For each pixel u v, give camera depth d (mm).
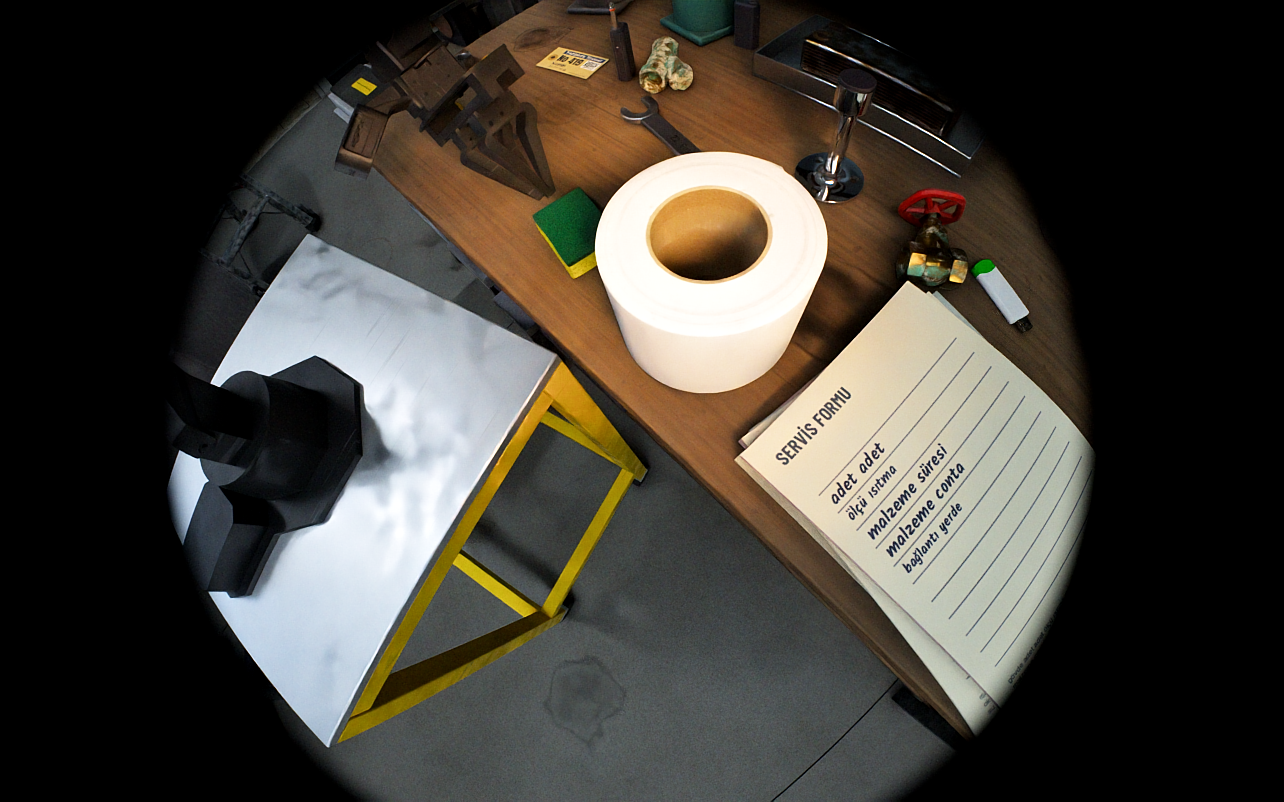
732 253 327
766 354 292
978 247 337
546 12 554
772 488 311
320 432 412
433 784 1071
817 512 284
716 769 980
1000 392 282
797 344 342
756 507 313
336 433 420
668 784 988
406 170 489
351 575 383
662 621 1107
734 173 271
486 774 1061
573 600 1132
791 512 304
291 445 374
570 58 497
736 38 447
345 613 373
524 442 439
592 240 375
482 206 444
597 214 383
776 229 253
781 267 246
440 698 1141
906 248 327
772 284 244
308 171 1979
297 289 506
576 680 1100
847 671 994
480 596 1206
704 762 990
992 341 314
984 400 283
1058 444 264
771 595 1079
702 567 1127
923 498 274
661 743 1021
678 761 1001
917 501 274
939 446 281
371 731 1142
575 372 1351
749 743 986
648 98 441
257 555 398
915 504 274
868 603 281
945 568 259
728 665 1049
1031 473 263
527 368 410
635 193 280
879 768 908
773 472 297
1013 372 284
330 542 397
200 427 295
